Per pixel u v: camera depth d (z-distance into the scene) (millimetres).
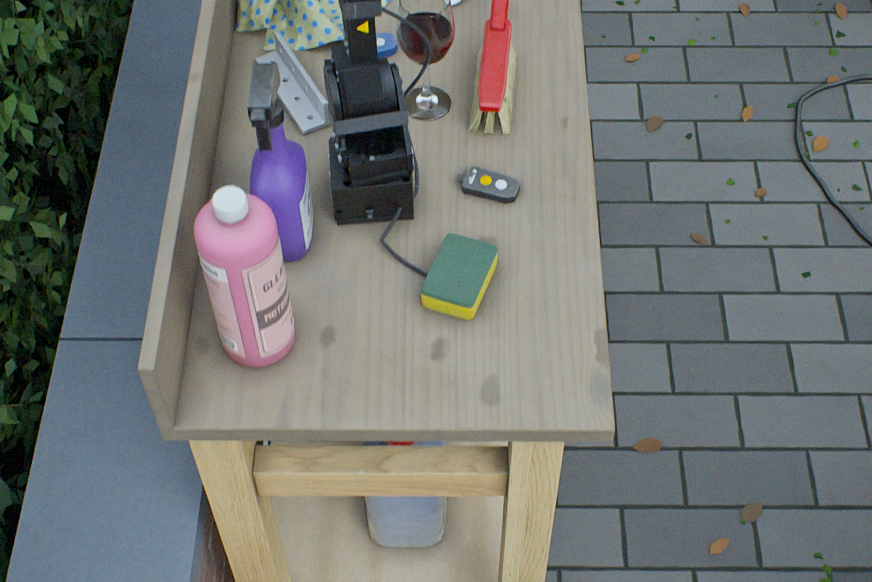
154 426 1778
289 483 1584
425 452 1578
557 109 1701
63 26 2100
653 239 2592
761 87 2843
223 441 1480
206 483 1564
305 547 2008
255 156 1483
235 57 1763
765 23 2965
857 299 2501
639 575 2167
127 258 1952
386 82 1483
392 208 1573
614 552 2192
